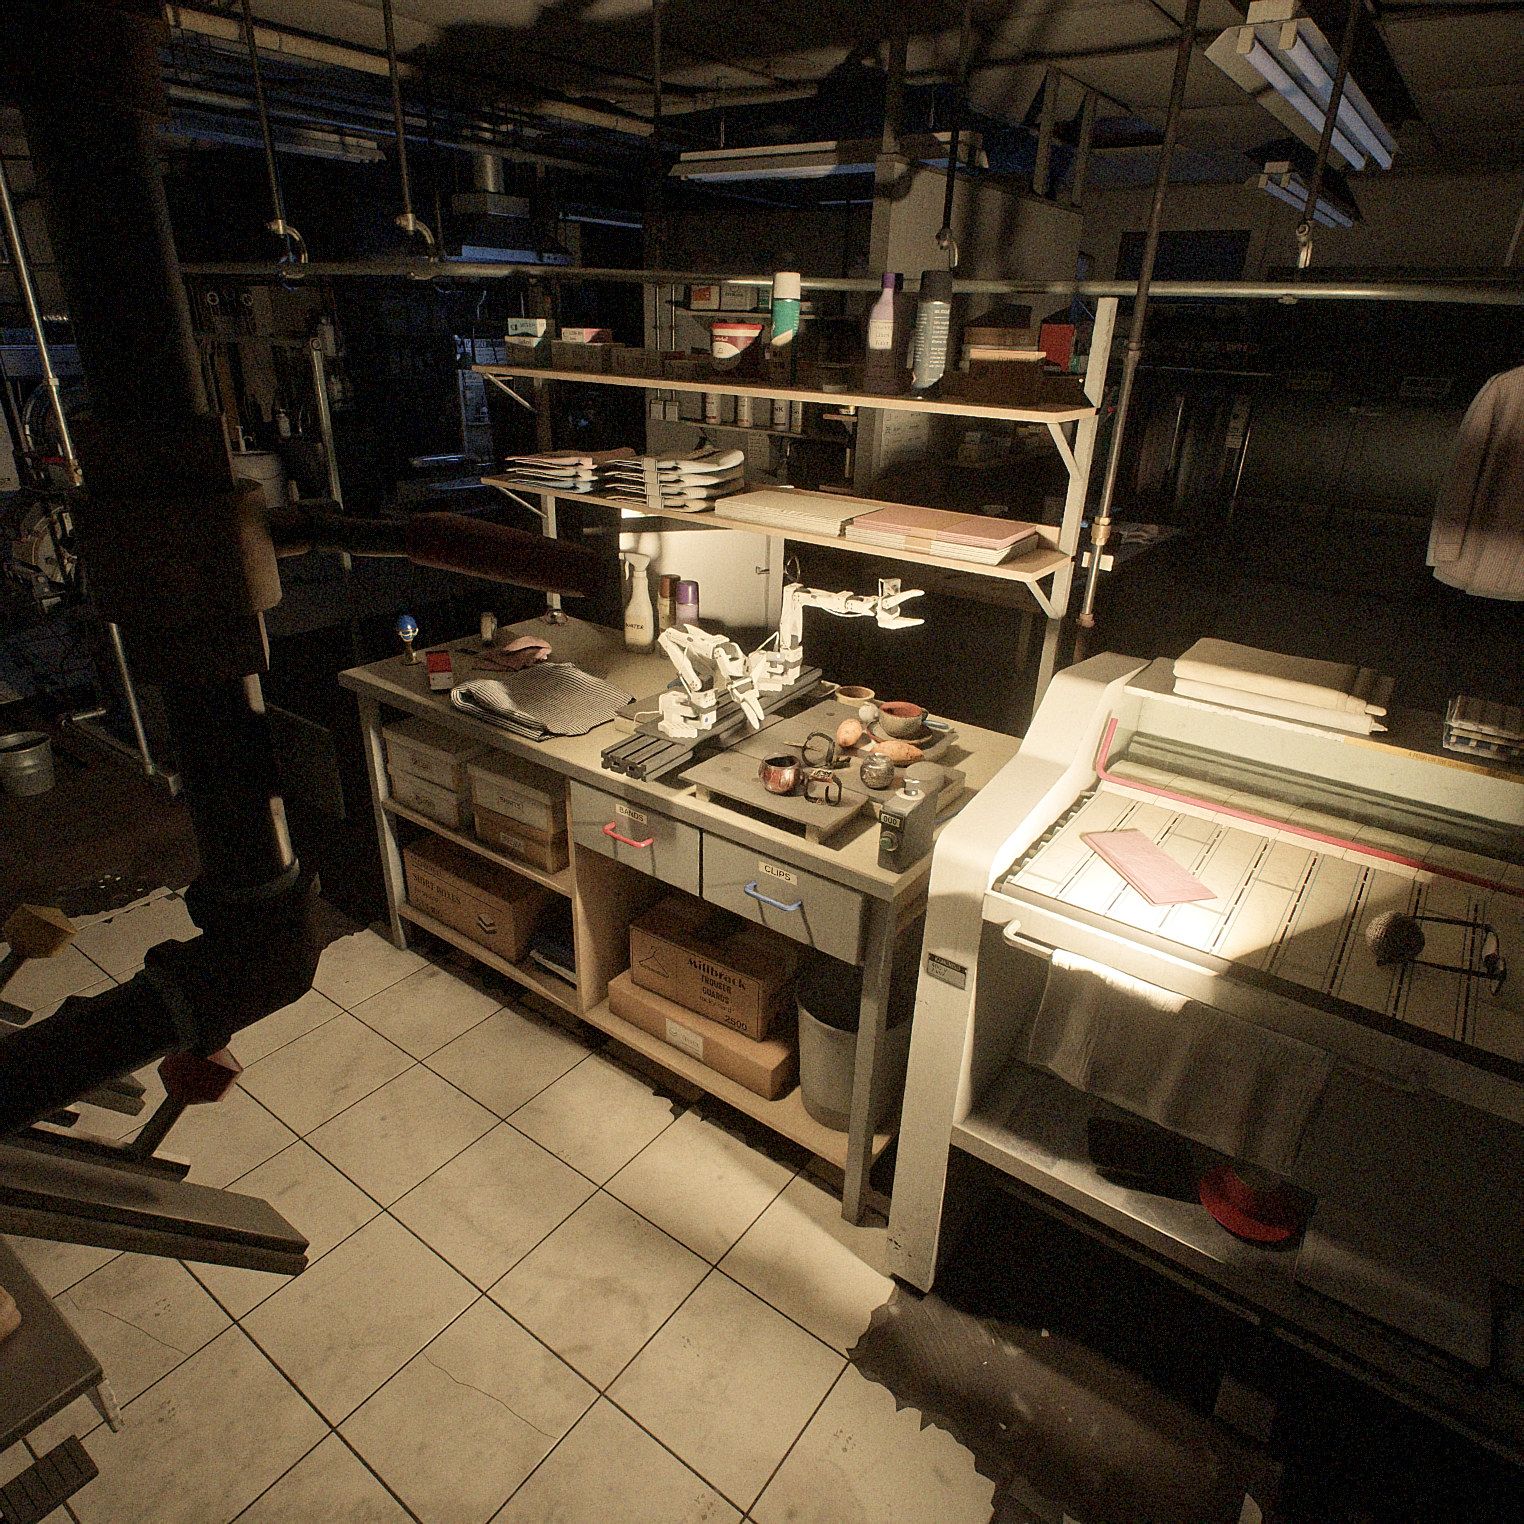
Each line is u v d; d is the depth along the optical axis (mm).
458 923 2785
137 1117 2343
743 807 1966
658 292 5614
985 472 4572
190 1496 1606
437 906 2825
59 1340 1023
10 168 6843
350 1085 2461
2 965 627
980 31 3629
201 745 283
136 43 222
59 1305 1902
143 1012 290
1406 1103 1711
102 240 230
